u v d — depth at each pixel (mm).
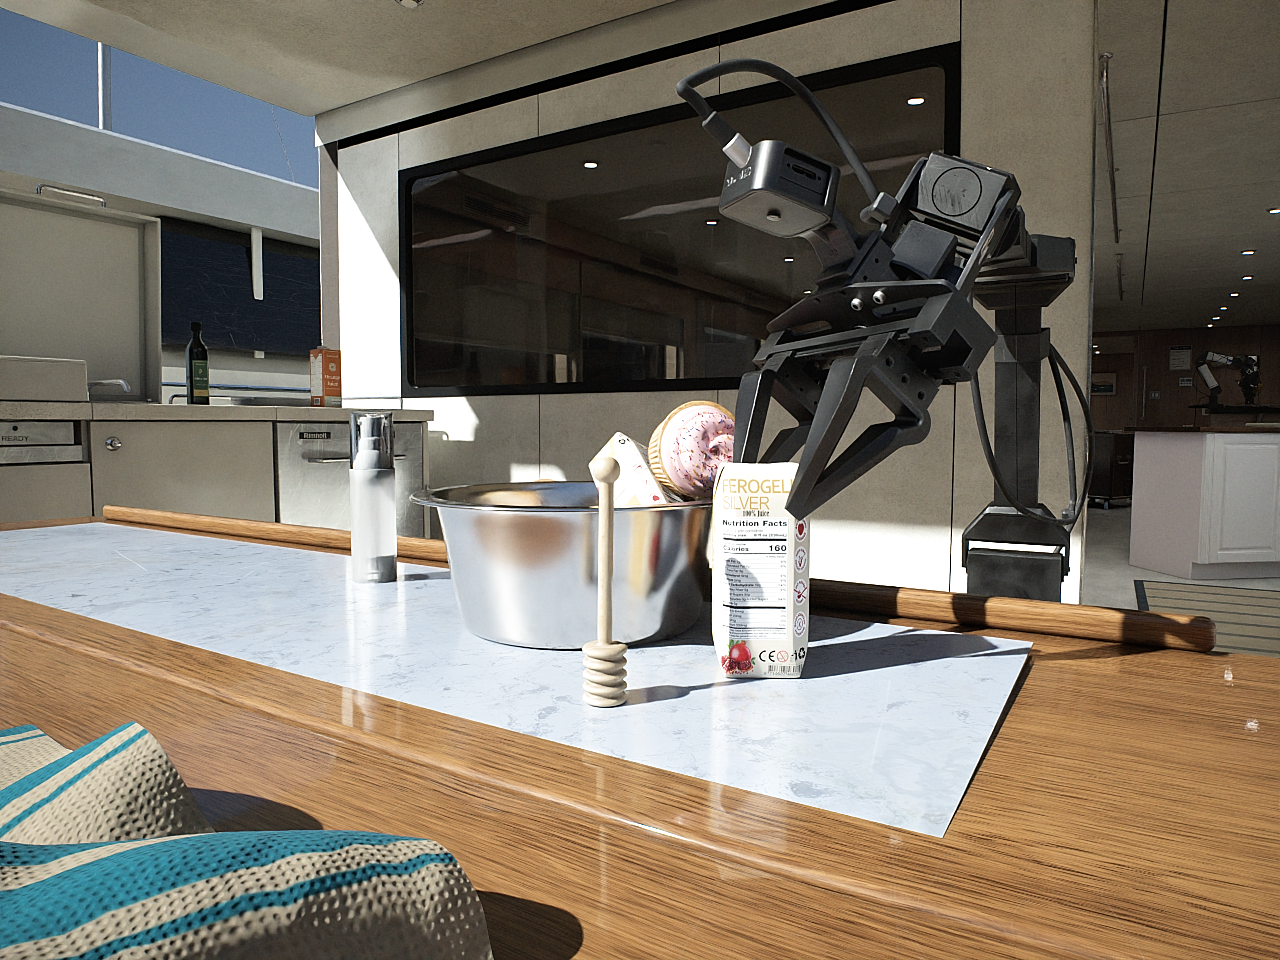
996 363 780
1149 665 432
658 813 257
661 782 281
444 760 299
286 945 146
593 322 4693
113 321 2530
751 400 441
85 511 1888
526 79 2666
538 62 2637
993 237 438
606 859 229
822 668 414
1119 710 359
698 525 464
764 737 322
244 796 266
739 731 328
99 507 1915
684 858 229
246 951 140
